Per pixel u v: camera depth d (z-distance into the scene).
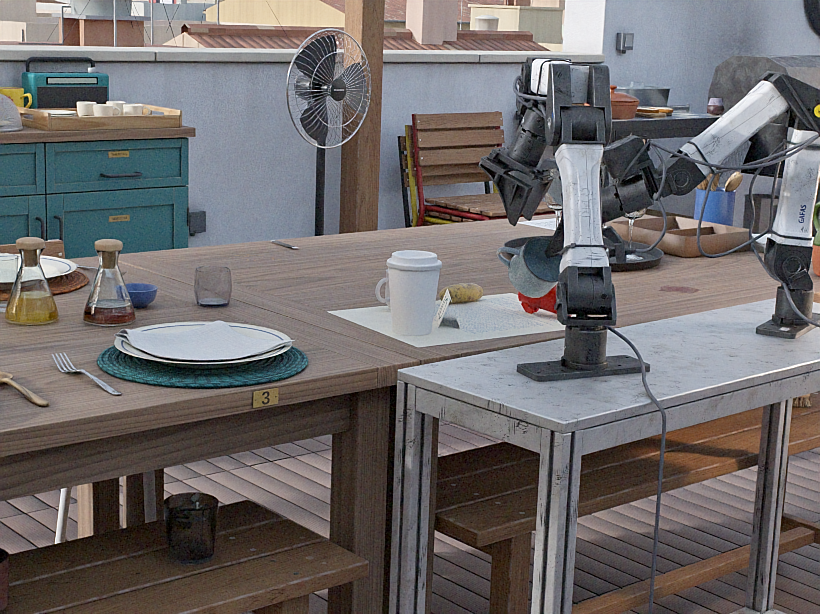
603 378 2.102
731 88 6.364
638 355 2.115
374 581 2.341
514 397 1.982
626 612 3.162
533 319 2.574
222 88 5.218
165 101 5.078
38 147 4.283
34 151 4.277
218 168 5.271
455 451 4.250
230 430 2.123
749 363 2.225
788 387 2.223
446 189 6.013
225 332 2.262
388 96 5.720
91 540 2.264
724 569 3.111
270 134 5.391
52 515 3.616
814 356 2.287
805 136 2.396
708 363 2.216
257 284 2.796
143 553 2.229
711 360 2.235
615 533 3.635
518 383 2.056
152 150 4.540
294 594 2.137
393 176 5.814
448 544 3.518
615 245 2.456
